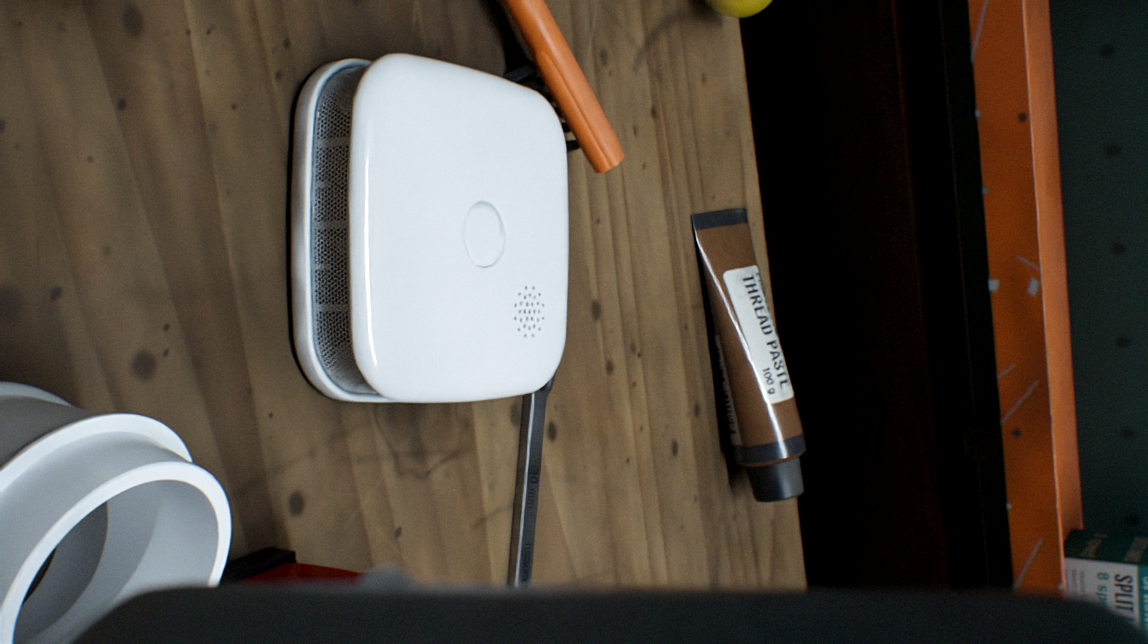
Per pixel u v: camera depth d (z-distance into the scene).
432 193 0.389
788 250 0.696
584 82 0.471
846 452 0.730
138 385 0.339
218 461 0.362
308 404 0.392
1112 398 0.641
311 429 0.393
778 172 0.685
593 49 0.529
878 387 0.707
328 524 0.399
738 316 0.606
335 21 0.401
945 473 0.709
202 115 0.357
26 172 0.312
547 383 0.494
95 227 0.328
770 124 0.676
